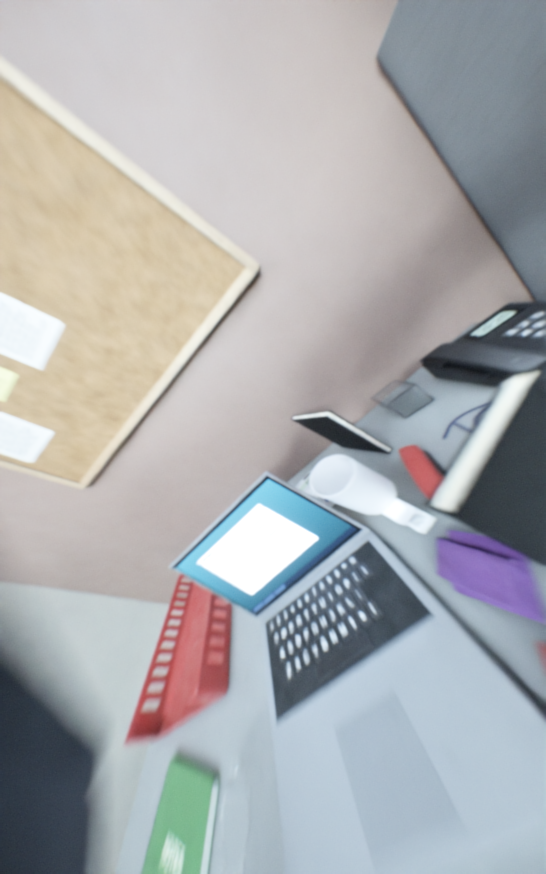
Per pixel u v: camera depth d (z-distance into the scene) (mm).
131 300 392
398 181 375
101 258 361
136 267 372
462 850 130
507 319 352
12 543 630
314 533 329
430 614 211
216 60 293
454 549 226
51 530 626
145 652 718
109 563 722
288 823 188
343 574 305
